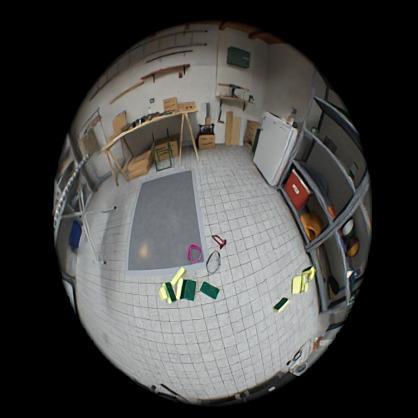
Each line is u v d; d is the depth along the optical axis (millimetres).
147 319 519
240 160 1682
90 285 409
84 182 864
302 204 955
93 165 1086
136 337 369
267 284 736
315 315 399
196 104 1348
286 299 587
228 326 567
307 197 853
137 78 525
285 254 871
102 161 1225
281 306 552
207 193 1243
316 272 637
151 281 713
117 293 553
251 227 1031
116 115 805
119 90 470
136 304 565
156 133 1522
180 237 948
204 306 657
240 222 1058
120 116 839
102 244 775
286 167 1113
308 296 576
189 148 1865
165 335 474
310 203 1038
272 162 1155
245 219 1078
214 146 1838
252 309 633
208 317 609
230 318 604
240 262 852
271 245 929
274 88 915
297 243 925
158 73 656
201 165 1543
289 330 436
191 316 605
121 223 971
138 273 722
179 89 1043
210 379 230
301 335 335
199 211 1104
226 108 1462
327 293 424
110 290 535
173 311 609
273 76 742
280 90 826
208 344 475
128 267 728
